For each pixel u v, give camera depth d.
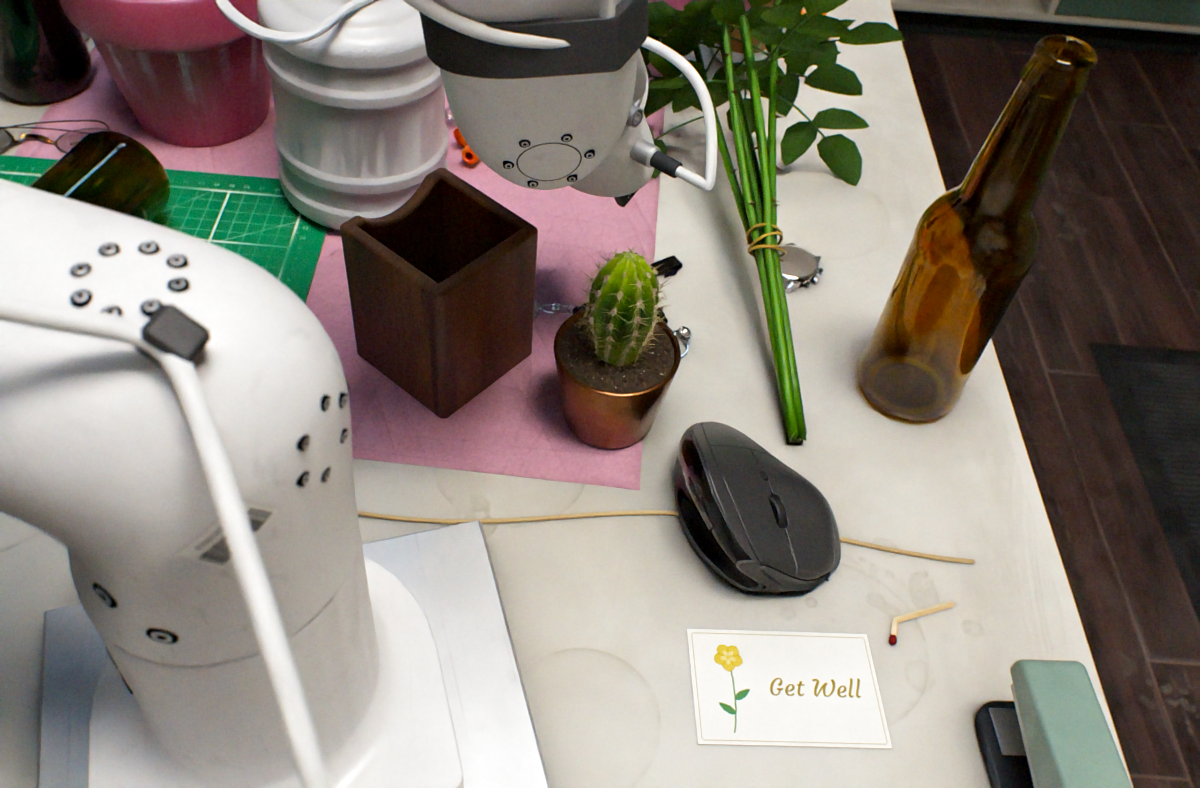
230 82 0.700
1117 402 1.849
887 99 0.844
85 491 0.233
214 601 0.264
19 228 0.242
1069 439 1.790
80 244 0.240
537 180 0.436
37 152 0.721
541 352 0.634
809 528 0.533
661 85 0.712
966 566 0.555
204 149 0.738
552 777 0.466
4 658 0.484
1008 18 2.601
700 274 0.692
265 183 0.715
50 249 0.238
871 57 0.885
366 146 0.635
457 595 0.503
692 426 0.570
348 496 0.294
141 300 0.230
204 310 0.232
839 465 0.593
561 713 0.485
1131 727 1.450
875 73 0.869
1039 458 1.754
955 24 2.616
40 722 0.451
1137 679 1.499
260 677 0.303
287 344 0.241
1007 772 0.475
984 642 0.527
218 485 0.211
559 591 0.526
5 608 0.500
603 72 0.362
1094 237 2.152
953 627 0.531
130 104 0.723
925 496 0.584
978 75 2.530
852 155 0.753
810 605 0.532
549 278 0.678
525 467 0.575
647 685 0.497
